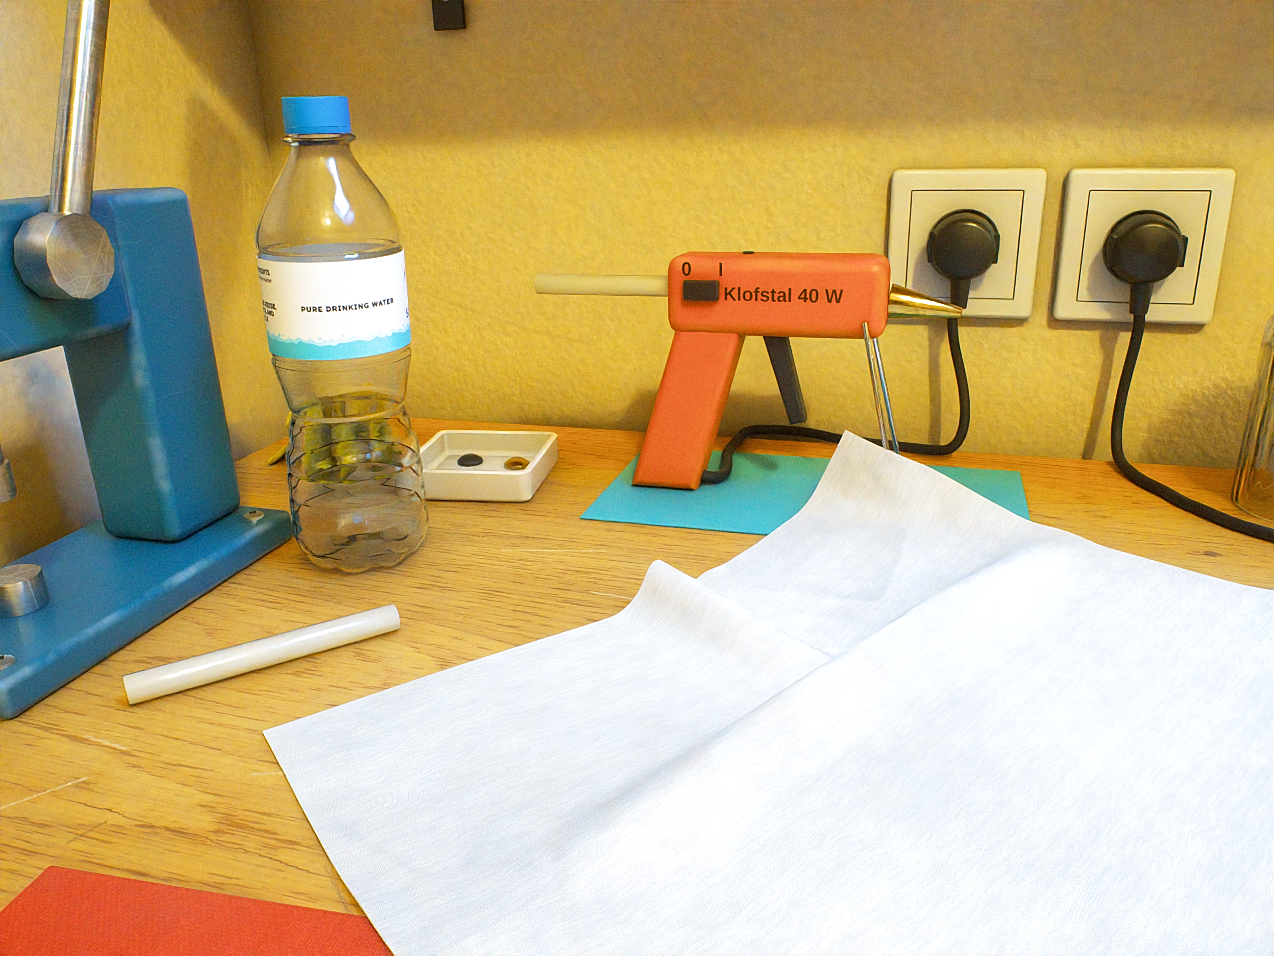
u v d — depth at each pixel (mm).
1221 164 509
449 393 693
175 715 335
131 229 395
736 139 577
